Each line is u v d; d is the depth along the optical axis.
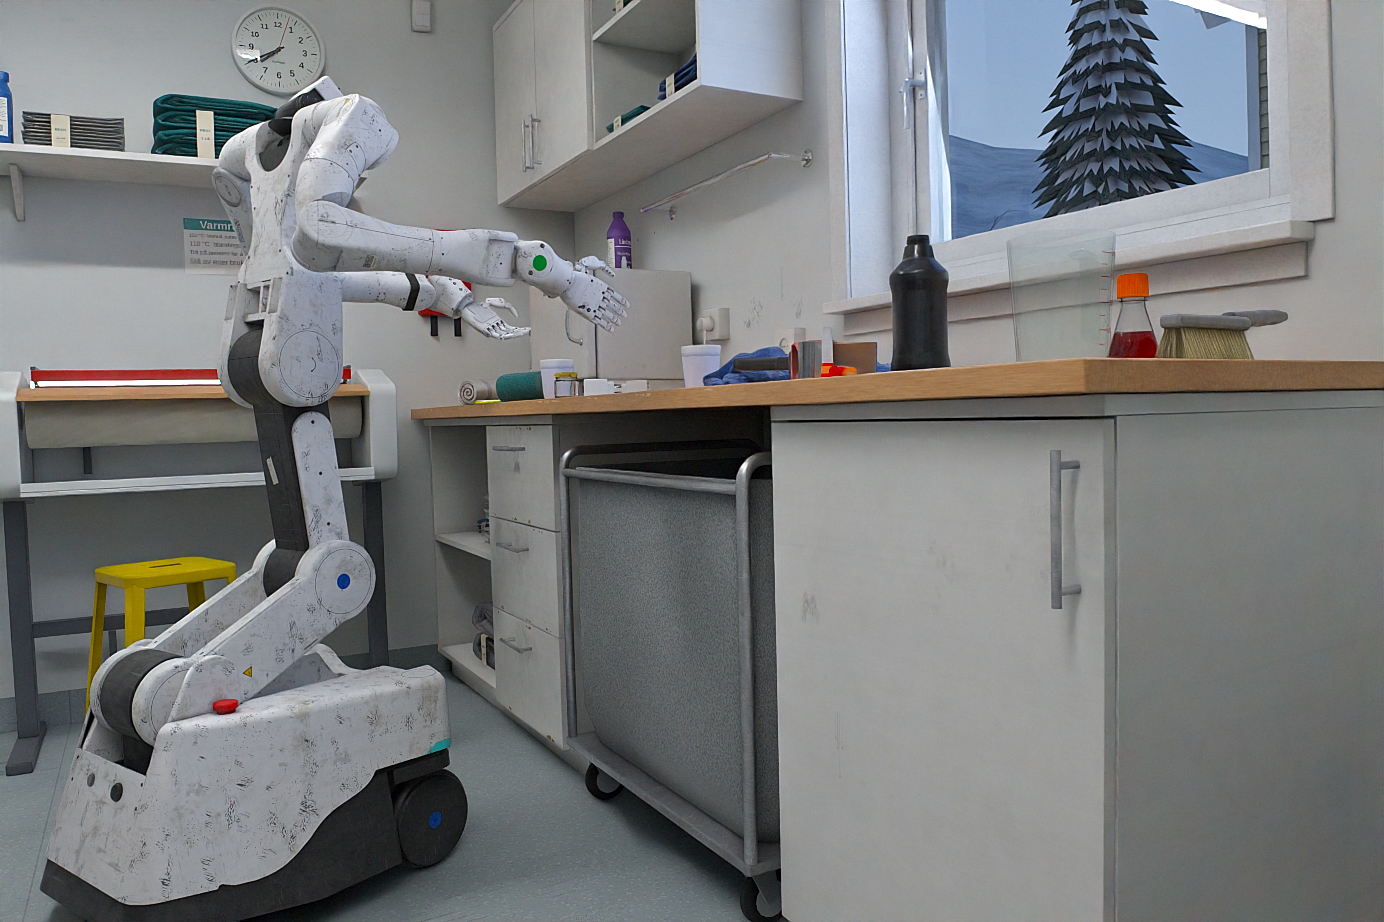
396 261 1.692
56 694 2.882
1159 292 1.553
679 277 2.806
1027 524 1.075
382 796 1.792
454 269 1.749
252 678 1.769
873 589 1.310
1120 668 1.004
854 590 1.346
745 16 2.284
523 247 1.800
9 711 2.826
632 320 2.740
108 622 2.769
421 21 3.305
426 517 3.400
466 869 1.907
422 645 3.404
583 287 1.915
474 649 3.254
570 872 1.885
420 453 3.385
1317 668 1.179
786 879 1.522
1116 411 0.991
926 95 2.195
